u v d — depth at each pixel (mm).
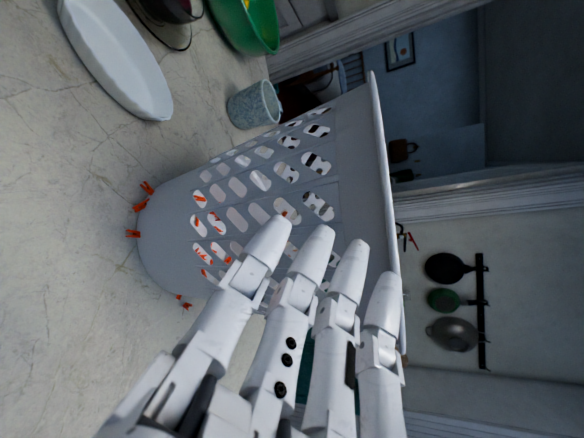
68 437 218
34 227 212
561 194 1114
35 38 227
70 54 252
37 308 208
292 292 83
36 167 217
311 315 80
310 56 1332
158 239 273
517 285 1285
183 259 258
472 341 1363
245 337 493
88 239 250
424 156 3147
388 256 147
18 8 218
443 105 4113
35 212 214
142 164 317
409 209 1358
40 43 230
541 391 1307
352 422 61
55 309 219
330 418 59
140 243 292
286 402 56
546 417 1186
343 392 66
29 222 209
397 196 1494
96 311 249
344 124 172
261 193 196
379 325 93
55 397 213
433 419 1300
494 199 1206
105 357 253
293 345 67
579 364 1280
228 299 67
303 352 1363
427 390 1438
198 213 235
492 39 3470
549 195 1130
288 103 3205
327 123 185
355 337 84
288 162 189
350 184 155
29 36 223
